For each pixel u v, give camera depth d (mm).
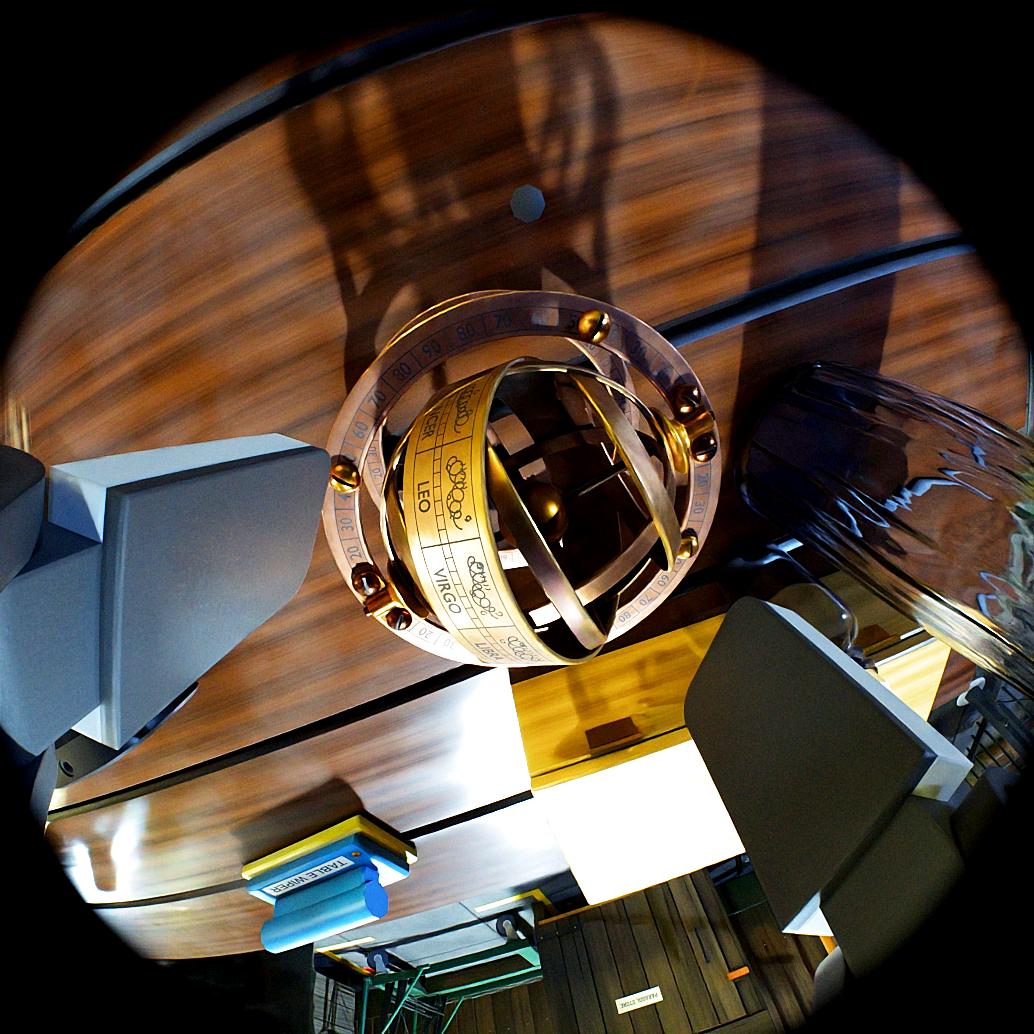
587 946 1783
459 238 168
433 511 100
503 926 1984
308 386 185
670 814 250
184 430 184
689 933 1696
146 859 320
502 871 388
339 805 313
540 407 151
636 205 170
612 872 274
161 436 183
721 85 151
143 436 182
